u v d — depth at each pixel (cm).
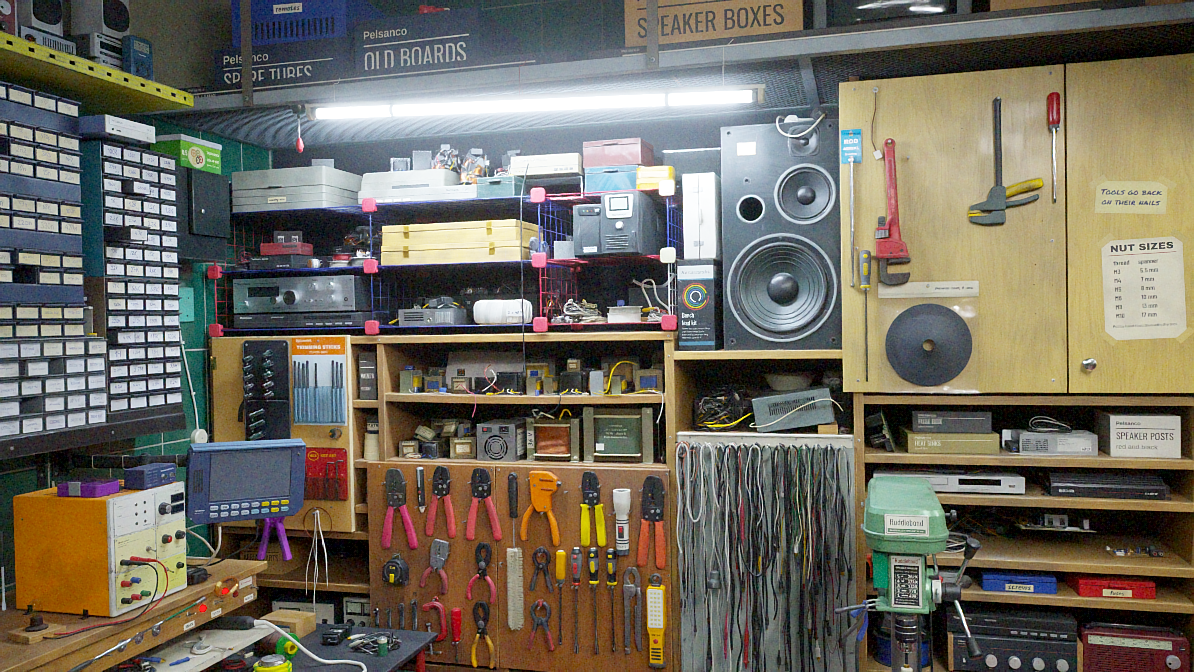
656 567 253.7
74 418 224.9
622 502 251.1
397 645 256.7
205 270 294.1
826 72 236.5
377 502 276.0
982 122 229.1
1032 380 227.4
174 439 279.9
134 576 206.9
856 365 238.4
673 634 254.9
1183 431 227.8
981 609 241.8
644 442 261.6
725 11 236.3
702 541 244.9
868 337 237.4
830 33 220.1
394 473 272.8
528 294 285.5
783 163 246.0
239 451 230.4
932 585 187.4
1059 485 231.2
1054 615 236.0
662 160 288.9
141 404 245.7
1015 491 233.4
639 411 262.1
